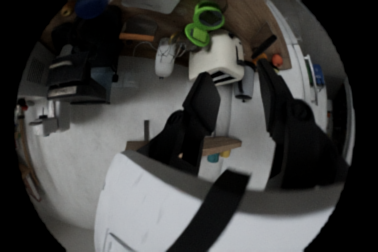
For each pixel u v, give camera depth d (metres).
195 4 0.135
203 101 0.057
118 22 0.148
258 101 0.550
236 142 0.618
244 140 0.662
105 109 0.393
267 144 0.492
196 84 0.058
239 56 0.263
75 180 0.301
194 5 0.140
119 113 0.434
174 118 0.055
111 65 0.270
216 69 0.285
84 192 0.331
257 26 0.152
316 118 0.628
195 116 0.054
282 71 0.345
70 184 0.270
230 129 0.788
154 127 0.537
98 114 0.376
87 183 0.352
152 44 0.368
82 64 0.108
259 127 0.552
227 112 0.807
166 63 0.339
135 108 0.471
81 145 0.336
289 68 0.274
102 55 0.234
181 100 0.588
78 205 0.277
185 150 0.064
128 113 0.457
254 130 0.588
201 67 0.331
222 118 0.786
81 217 0.261
